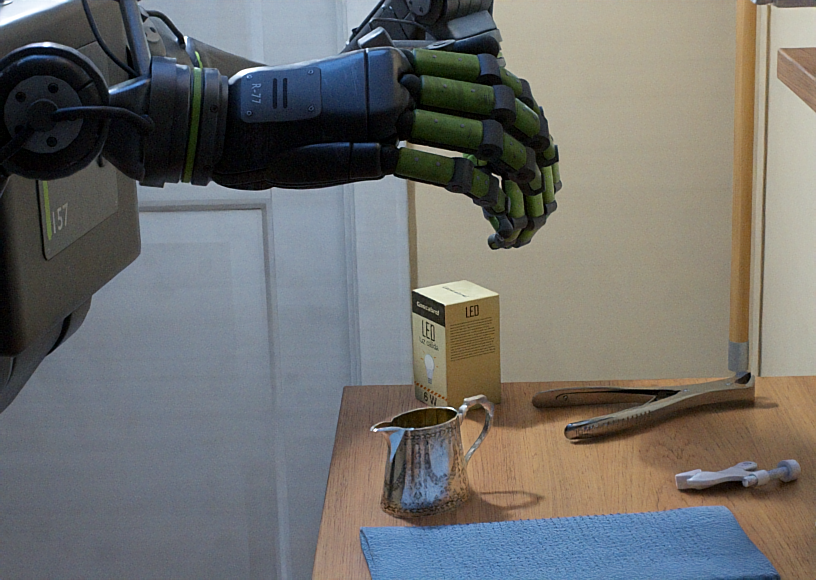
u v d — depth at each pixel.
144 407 2.464
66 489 2.502
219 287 2.412
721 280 2.306
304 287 2.406
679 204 2.278
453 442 1.460
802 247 1.974
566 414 1.673
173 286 2.413
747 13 2.125
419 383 1.716
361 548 1.394
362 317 2.320
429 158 0.856
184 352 2.439
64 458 2.488
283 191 2.369
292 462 2.479
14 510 2.513
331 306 2.413
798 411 1.661
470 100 0.873
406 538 1.383
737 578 1.297
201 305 2.420
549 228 2.290
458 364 1.671
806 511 1.437
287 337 2.427
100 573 2.538
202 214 2.390
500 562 1.341
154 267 2.406
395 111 0.855
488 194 0.871
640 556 1.343
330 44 2.311
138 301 2.420
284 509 2.503
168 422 2.469
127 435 2.476
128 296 2.418
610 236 2.292
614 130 2.252
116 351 2.441
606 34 2.218
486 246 2.299
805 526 1.408
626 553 1.349
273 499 2.506
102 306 2.423
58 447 2.484
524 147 0.888
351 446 1.609
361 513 1.461
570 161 2.265
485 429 1.507
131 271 2.408
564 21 2.214
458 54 0.894
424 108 0.873
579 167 2.267
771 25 2.135
